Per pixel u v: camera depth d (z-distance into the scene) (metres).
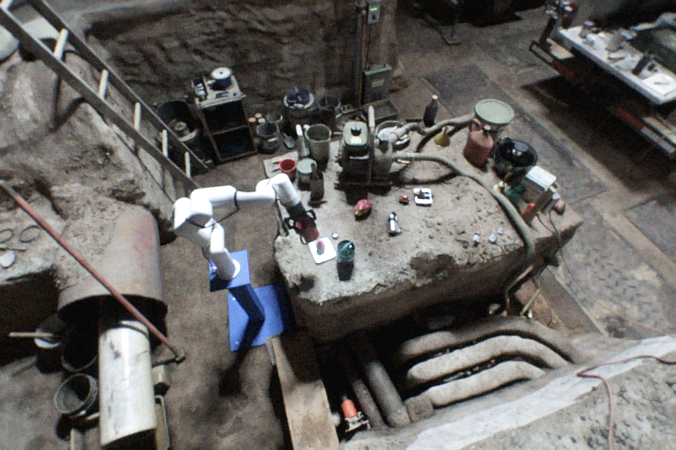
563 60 3.586
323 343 2.078
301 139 1.939
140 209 2.472
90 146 2.147
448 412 1.767
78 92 2.006
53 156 2.134
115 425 1.786
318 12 3.119
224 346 2.428
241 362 2.368
